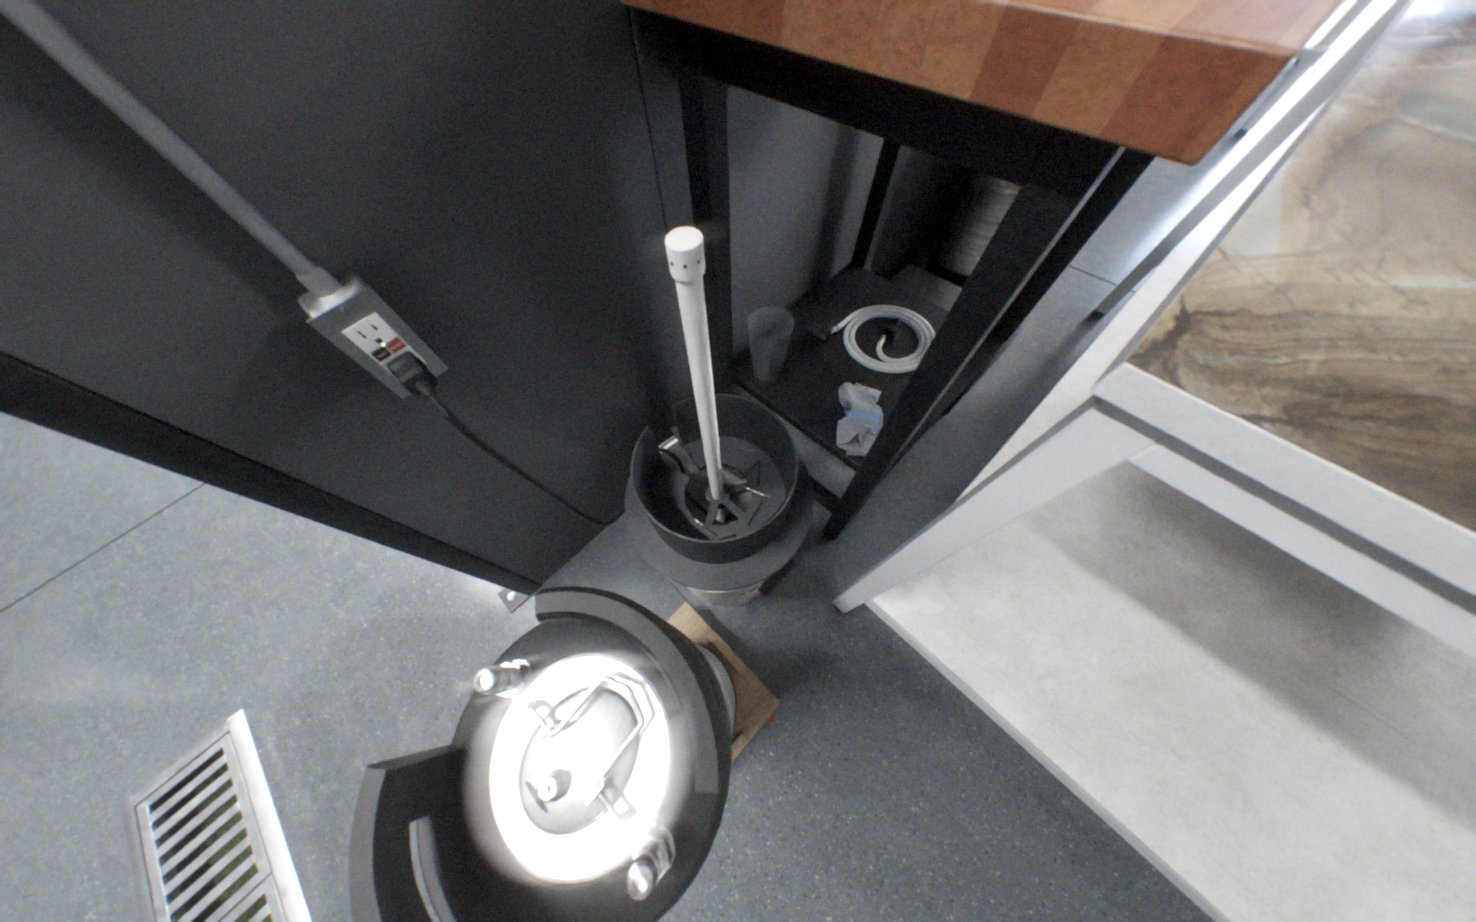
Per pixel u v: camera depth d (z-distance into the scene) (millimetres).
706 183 505
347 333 359
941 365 434
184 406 349
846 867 727
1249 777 568
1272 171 279
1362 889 512
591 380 682
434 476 577
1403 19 334
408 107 333
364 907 206
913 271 1332
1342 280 214
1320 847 531
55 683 986
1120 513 749
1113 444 241
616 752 274
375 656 957
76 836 838
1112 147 245
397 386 419
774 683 868
